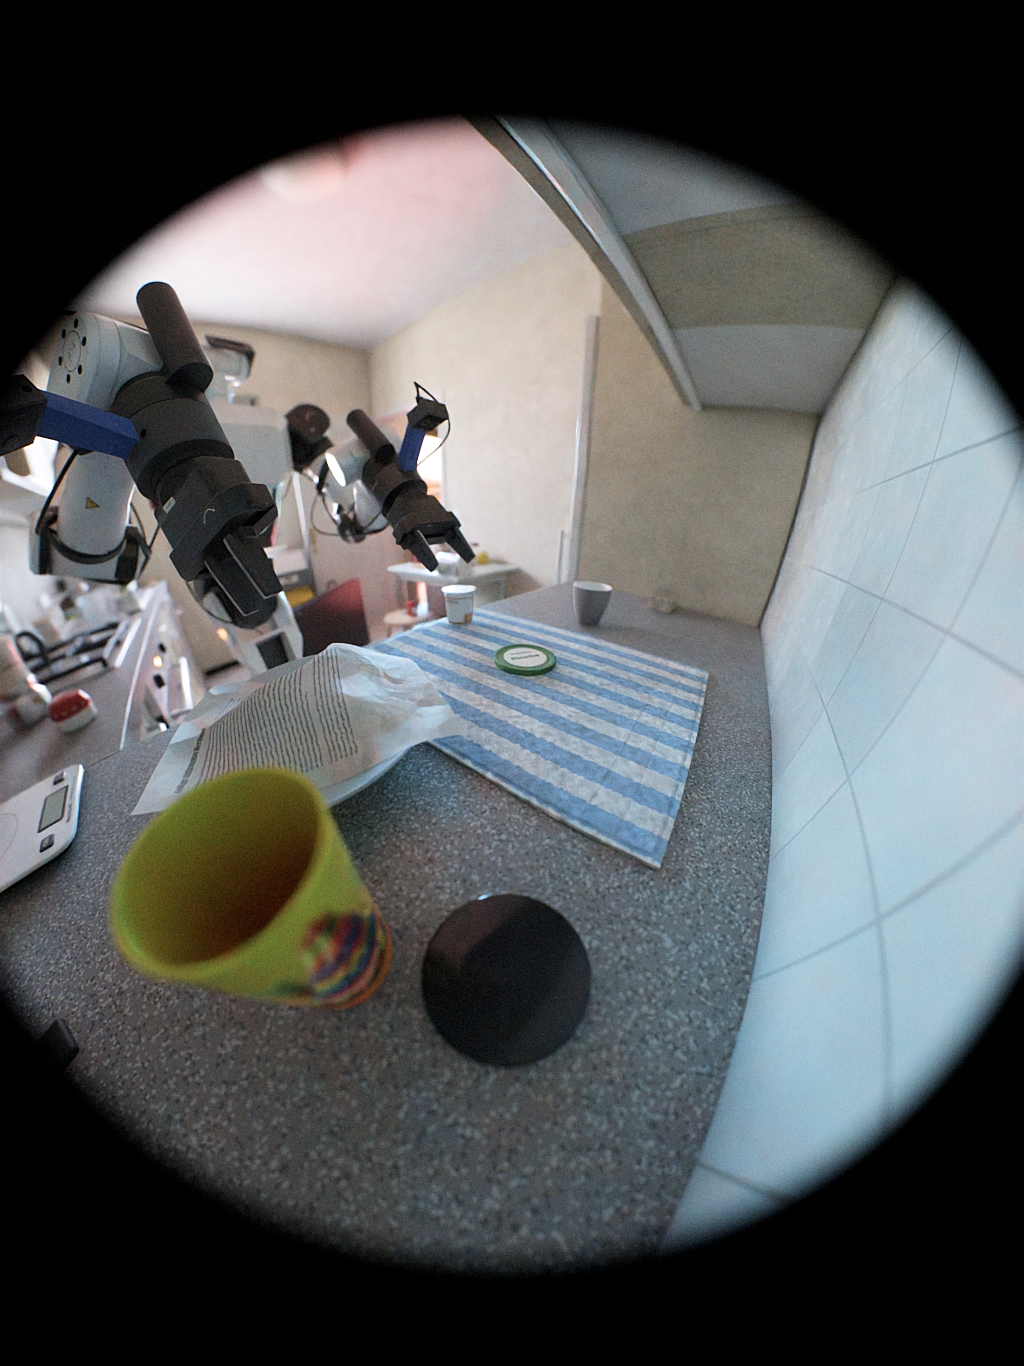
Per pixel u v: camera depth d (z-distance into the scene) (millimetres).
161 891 74
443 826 230
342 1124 75
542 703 371
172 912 75
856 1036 50
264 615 638
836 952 83
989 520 57
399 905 175
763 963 126
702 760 294
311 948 75
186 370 126
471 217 743
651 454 695
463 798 254
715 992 125
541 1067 104
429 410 319
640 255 181
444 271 1124
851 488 230
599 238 161
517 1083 98
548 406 1481
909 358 100
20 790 177
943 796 66
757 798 247
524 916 165
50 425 75
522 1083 98
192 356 122
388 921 166
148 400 119
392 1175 61
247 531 201
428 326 1590
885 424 150
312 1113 76
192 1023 94
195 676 1722
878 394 158
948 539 84
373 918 125
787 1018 84
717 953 144
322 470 577
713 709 376
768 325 232
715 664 497
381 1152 68
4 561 539
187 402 140
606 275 221
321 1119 75
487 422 1754
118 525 204
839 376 271
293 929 67
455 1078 99
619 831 223
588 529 913
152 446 132
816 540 350
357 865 196
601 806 244
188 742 227
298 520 2340
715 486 637
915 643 105
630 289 232
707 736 328
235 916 107
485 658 471
